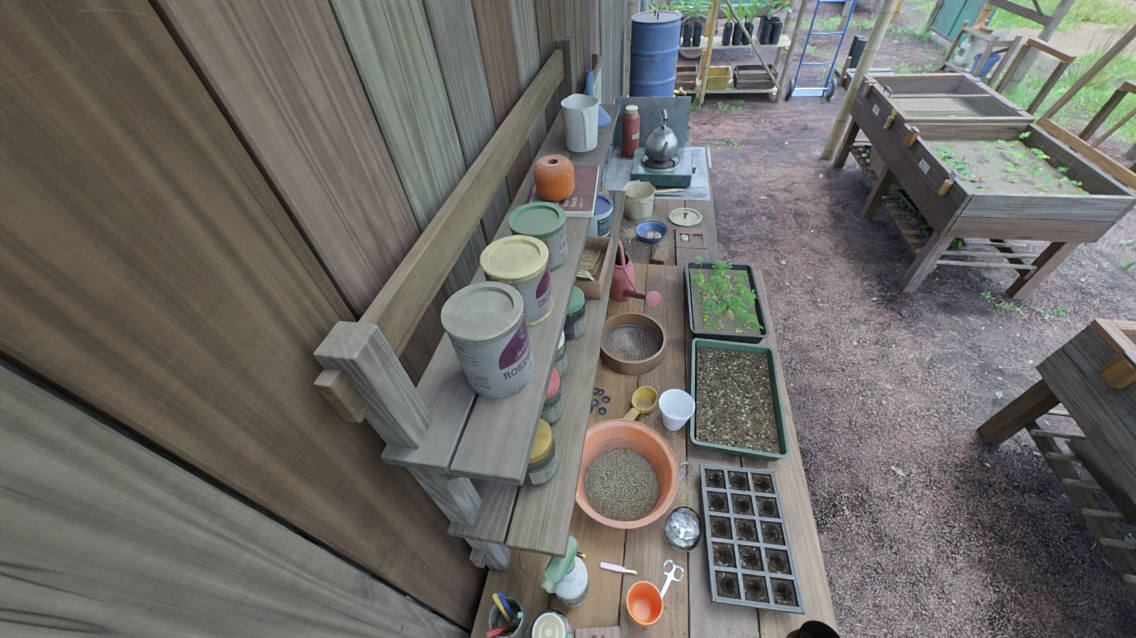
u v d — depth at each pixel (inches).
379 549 22.04
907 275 101.56
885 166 115.35
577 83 63.67
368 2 17.83
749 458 43.46
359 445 19.69
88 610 10.17
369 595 21.47
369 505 20.85
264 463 14.67
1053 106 98.46
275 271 14.45
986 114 115.39
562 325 25.63
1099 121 91.13
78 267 9.48
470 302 20.18
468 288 20.56
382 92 19.19
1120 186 81.31
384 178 19.82
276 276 14.51
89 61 9.39
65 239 9.24
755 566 35.18
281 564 15.75
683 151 94.58
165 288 11.21
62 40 8.95
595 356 37.78
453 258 23.90
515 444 19.87
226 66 12.28
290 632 16.48
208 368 12.49
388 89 19.59
